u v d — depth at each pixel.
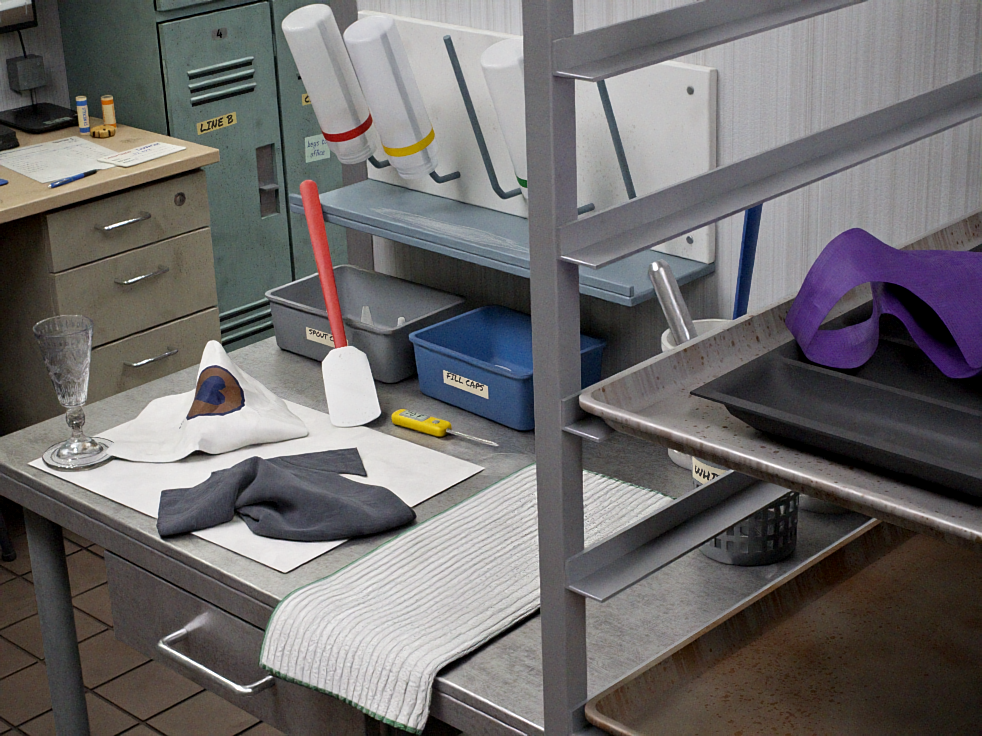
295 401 2.221
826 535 1.856
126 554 1.954
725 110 2.014
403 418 2.133
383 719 1.644
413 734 1.777
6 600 3.657
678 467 2.013
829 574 1.601
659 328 2.178
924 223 1.880
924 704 1.425
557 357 1.294
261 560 1.847
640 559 1.395
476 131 2.158
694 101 2.019
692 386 1.366
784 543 1.804
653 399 1.343
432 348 2.168
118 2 4.059
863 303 1.512
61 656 2.215
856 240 1.325
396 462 2.047
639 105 2.076
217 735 3.188
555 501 1.340
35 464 2.078
